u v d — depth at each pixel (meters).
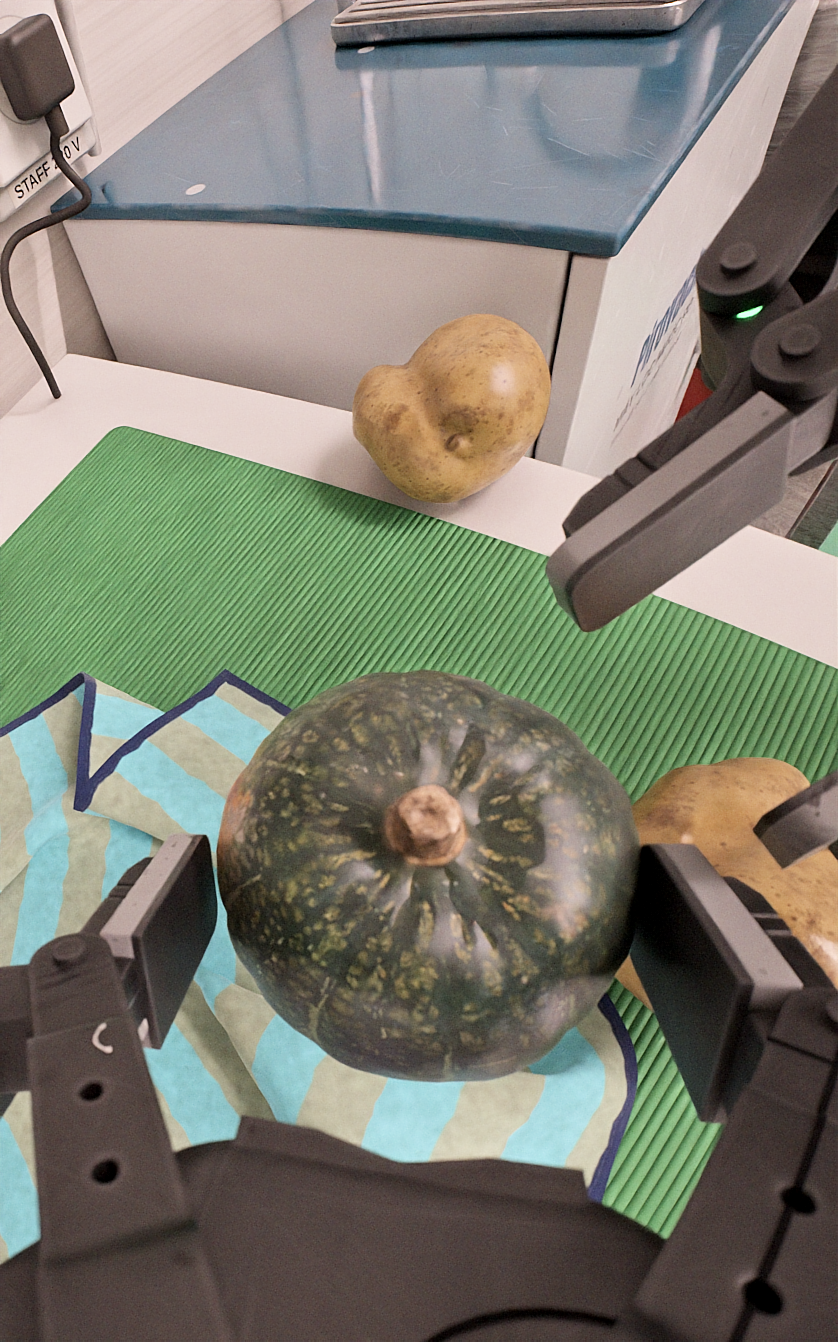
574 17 0.288
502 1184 0.050
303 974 0.097
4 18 0.291
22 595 0.335
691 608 0.217
